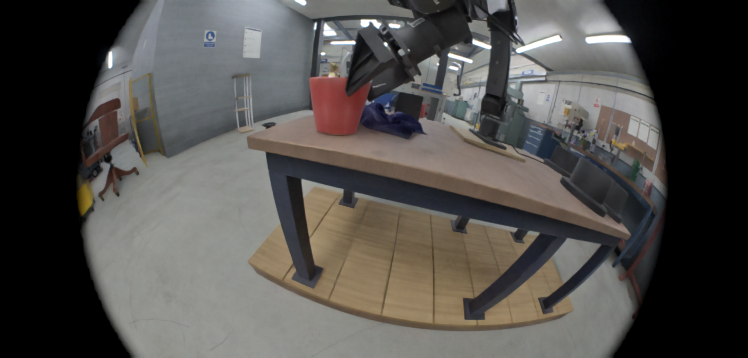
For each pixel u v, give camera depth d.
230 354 0.262
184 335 0.216
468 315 0.432
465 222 0.799
